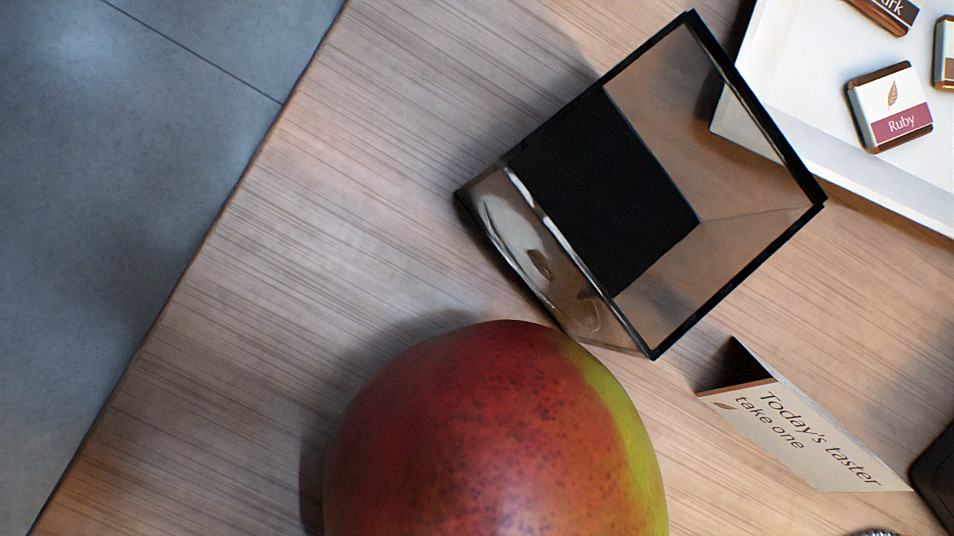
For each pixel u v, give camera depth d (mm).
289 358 265
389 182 274
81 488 250
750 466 305
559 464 184
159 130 1002
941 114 323
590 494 185
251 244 263
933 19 323
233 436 261
